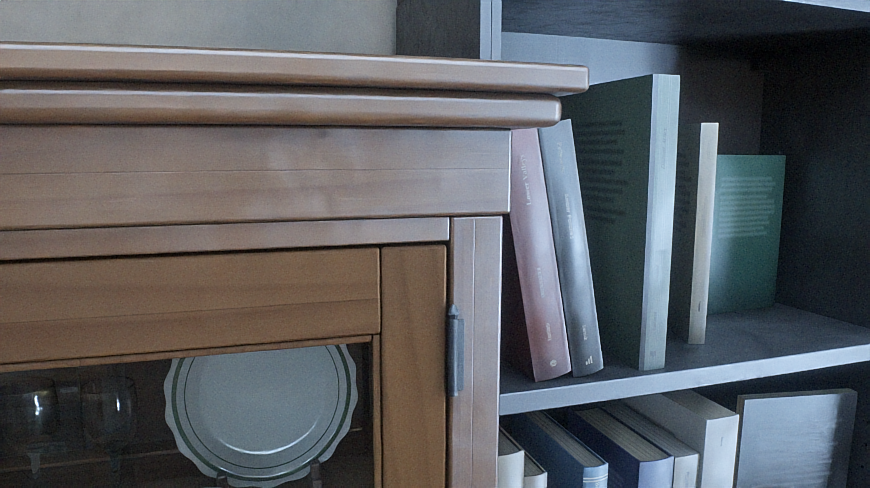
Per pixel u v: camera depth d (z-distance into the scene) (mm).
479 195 438
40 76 317
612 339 700
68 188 359
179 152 375
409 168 420
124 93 338
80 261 371
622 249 675
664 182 632
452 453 465
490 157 437
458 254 444
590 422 785
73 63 318
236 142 384
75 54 318
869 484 816
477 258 449
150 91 343
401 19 759
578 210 609
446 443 469
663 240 641
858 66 809
